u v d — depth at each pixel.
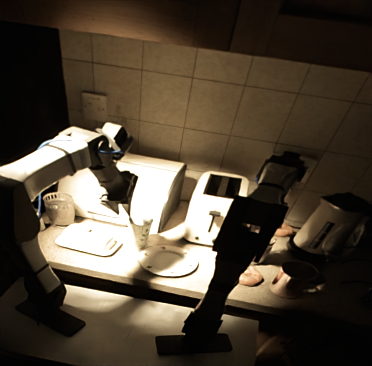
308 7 0.570
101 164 0.658
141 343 0.862
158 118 1.043
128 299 0.970
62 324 0.872
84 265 0.960
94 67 0.962
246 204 0.528
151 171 1.050
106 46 0.911
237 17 0.612
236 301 0.921
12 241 0.585
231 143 1.057
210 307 0.713
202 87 0.942
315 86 0.878
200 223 0.995
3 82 1.056
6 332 0.850
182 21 0.619
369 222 1.116
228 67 0.887
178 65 0.910
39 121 1.141
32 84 1.040
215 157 1.109
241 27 0.607
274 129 0.992
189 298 1.009
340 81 0.857
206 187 0.978
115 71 0.958
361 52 0.599
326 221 0.960
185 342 0.836
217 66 0.891
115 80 0.978
